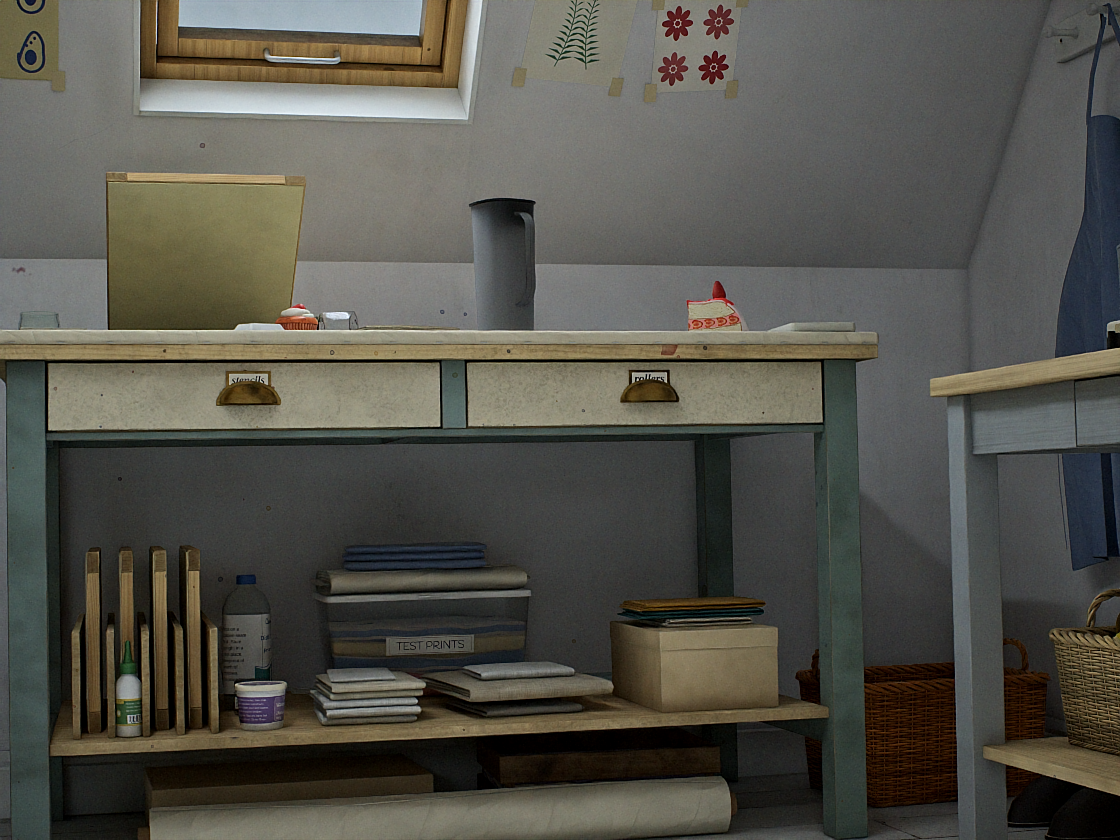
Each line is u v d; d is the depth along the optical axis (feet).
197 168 11.644
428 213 12.193
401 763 11.193
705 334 10.122
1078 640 8.968
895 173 12.746
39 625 9.285
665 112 12.079
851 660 10.340
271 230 10.629
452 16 11.816
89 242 11.814
